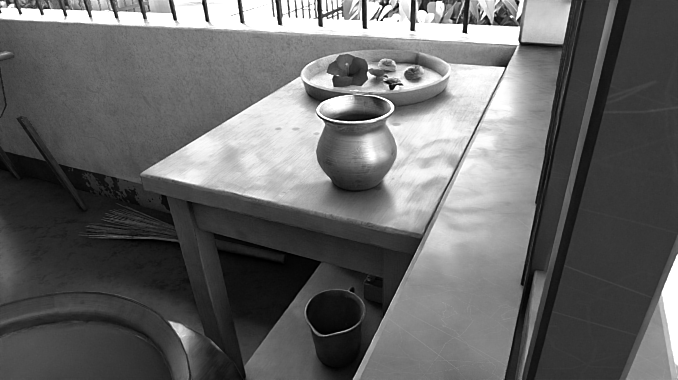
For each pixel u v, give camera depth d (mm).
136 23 1523
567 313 61
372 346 336
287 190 593
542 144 602
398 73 973
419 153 664
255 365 942
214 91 1484
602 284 57
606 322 59
